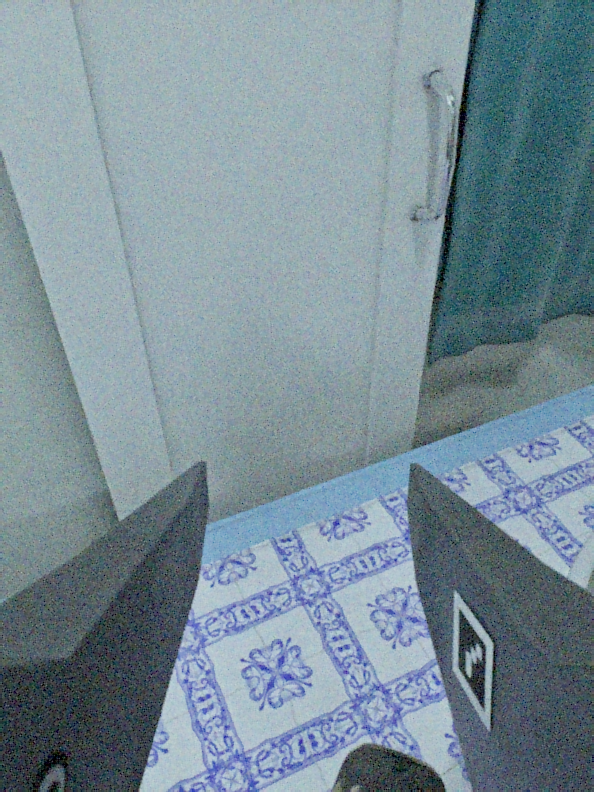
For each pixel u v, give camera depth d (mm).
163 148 527
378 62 557
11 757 60
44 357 965
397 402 834
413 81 572
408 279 712
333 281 682
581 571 335
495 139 934
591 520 659
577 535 646
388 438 873
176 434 723
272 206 599
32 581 1246
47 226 519
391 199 639
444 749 500
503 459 723
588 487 691
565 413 777
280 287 659
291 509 676
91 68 471
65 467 1109
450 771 489
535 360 1479
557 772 69
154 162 531
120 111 497
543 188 1019
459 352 1192
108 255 555
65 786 71
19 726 61
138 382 648
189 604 112
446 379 1388
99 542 94
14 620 76
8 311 899
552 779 70
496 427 761
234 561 629
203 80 508
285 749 502
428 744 503
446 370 1370
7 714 59
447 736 507
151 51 480
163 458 726
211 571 621
